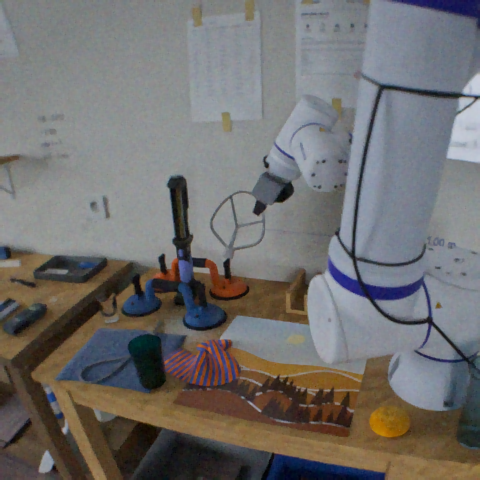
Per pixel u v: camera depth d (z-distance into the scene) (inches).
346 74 37.65
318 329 30.05
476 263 30.40
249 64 38.64
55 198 51.78
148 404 33.05
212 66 39.29
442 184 41.74
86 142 46.46
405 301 26.48
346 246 25.19
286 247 49.22
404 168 20.35
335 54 36.72
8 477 60.77
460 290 28.65
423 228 23.68
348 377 36.88
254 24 36.19
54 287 47.87
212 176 46.24
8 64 42.19
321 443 30.78
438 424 32.41
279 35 36.55
